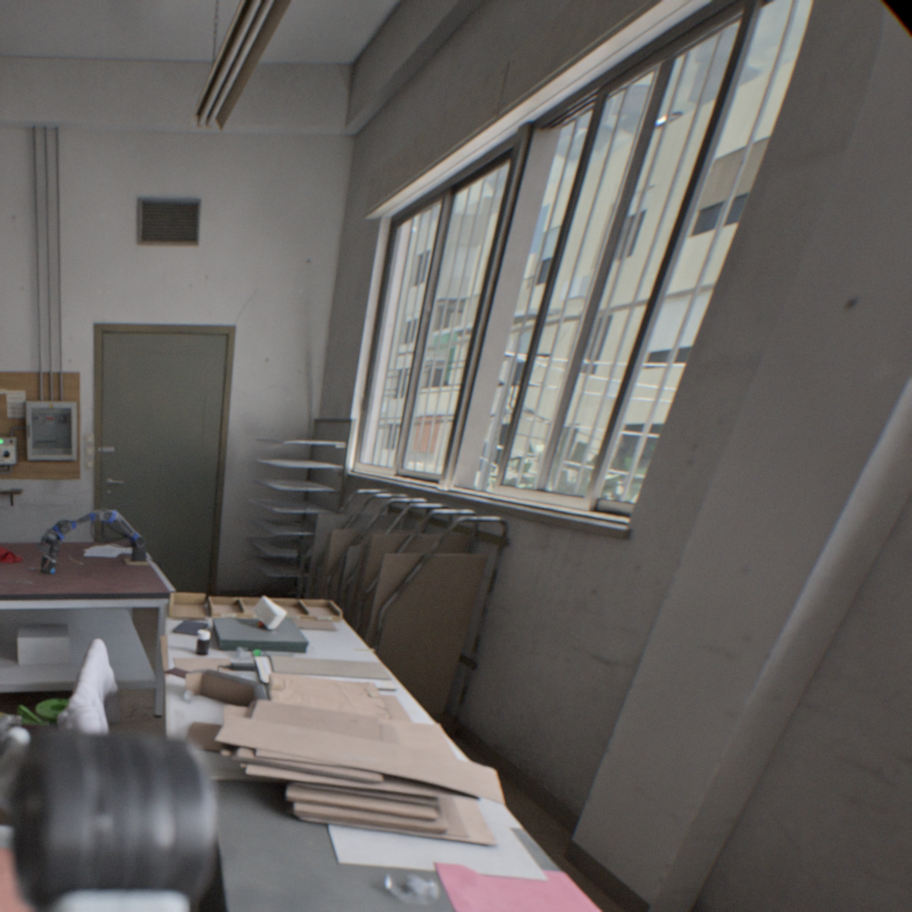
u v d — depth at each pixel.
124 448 5.320
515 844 1.236
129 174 4.566
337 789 1.320
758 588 1.736
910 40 1.398
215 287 4.862
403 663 3.188
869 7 1.594
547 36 2.595
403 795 1.297
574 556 2.541
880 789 1.600
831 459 1.581
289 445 5.341
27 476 5.368
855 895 1.651
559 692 2.624
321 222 4.714
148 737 0.358
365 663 2.113
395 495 3.709
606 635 2.389
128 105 4.321
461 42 3.312
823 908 1.718
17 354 5.011
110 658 3.722
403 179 3.685
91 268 4.791
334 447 4.930
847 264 1.557
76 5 3.709
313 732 1.456
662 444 2.165
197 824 0.324
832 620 1.669
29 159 4.517
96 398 5.145
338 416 4.845
